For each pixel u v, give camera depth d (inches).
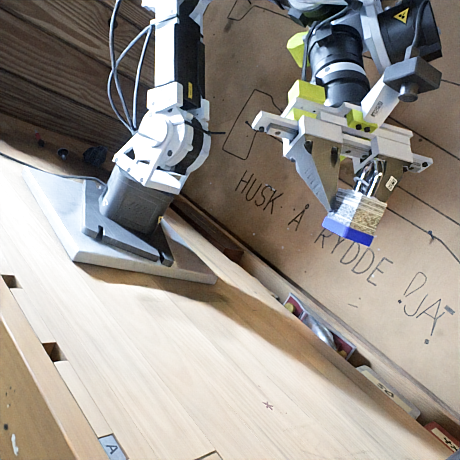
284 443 15.47
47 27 39.74
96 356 14.36
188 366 16.70
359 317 33.03
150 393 14.11
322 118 16.29
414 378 30.59
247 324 23.36
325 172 15.92
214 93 45.44
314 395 20.01
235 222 41.34
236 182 41.98
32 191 23.80
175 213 36.50
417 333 30.46
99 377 13.52
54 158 32.35
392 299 31.80
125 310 18.00
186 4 24.36
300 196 37.61
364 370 28.23
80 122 46.79
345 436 18.14
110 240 21.40
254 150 41.27
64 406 11.76
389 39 17.39
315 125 16.05
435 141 31.67
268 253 38.66
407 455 19.48
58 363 13.13
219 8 46.85
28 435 11.85
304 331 27.07
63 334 14.49
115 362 14.60
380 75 34.93
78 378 13.00
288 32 40.96
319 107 16.55
